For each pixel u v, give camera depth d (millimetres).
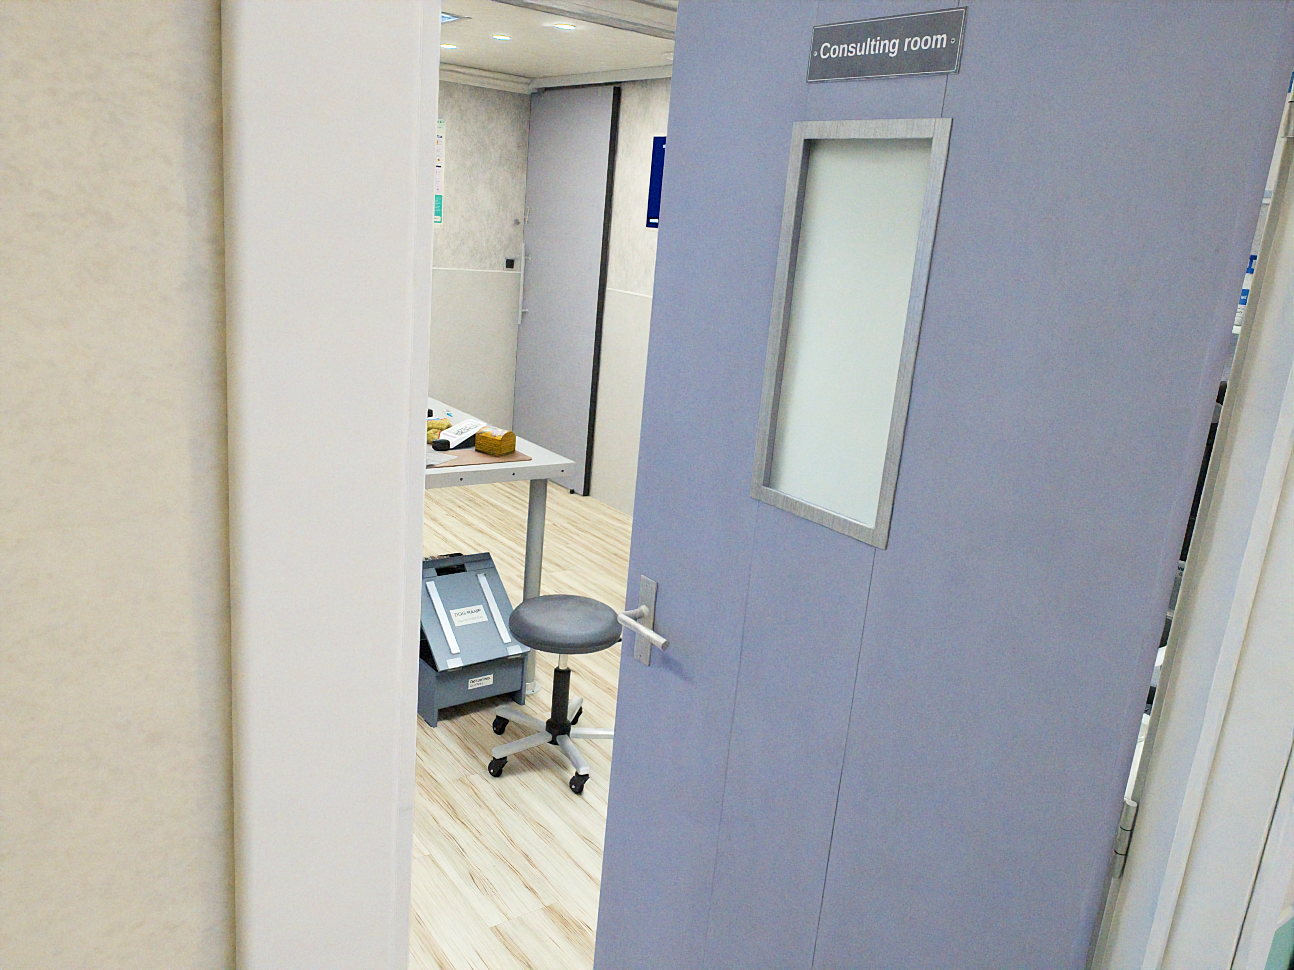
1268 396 962
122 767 324
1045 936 1144
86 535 300
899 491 1260
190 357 304
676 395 1603
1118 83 1000
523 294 6483
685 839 1678
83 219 279
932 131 1174
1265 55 894
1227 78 920
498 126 6202
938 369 1199
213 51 287
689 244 1547
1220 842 1032
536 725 3192
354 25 296
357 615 344
